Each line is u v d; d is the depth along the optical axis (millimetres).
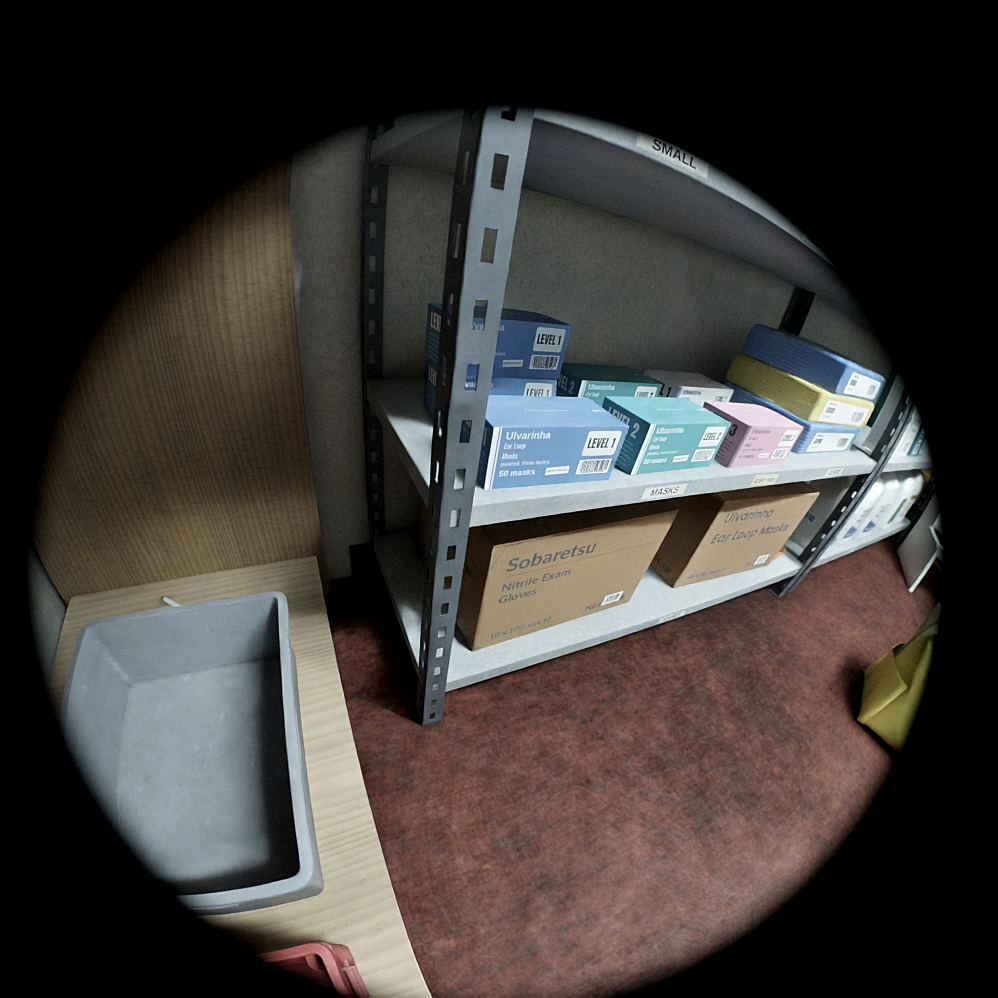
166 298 473
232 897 304
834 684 961
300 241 537
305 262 559
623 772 732
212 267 476
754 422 612
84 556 645
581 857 611
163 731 535
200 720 560
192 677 609
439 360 352
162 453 606
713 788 723
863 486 933
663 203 457
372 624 915
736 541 925
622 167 324
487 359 336
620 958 498
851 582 1350
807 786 736
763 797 714
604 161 317
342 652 847
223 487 691
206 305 504
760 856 625
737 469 646
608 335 859
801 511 958
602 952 505
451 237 286
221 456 654
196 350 536
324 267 575
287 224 481
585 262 728
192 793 482
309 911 413
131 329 474
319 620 743
